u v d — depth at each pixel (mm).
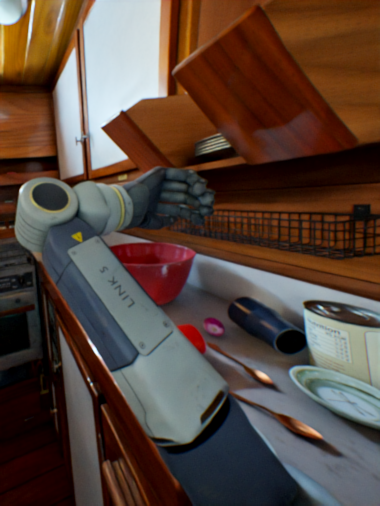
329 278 563
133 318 199
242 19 237
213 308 725
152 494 403
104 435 536
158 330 198
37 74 1437
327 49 257
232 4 562
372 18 263
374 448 393
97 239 239
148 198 310
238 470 184
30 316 1280
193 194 353
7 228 1644
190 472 182
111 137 513
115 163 845
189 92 317
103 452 564
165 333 198
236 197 706
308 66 255
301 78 249
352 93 268
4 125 1541
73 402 825
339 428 413
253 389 467
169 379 180
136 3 681
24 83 1513
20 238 279
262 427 407
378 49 268
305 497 185
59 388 1092
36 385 1423
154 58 625
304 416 426
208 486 181
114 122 464
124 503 426
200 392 176
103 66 873
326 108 259
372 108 275
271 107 277
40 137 1601
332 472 363
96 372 522
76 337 649
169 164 466
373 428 418
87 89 1020
